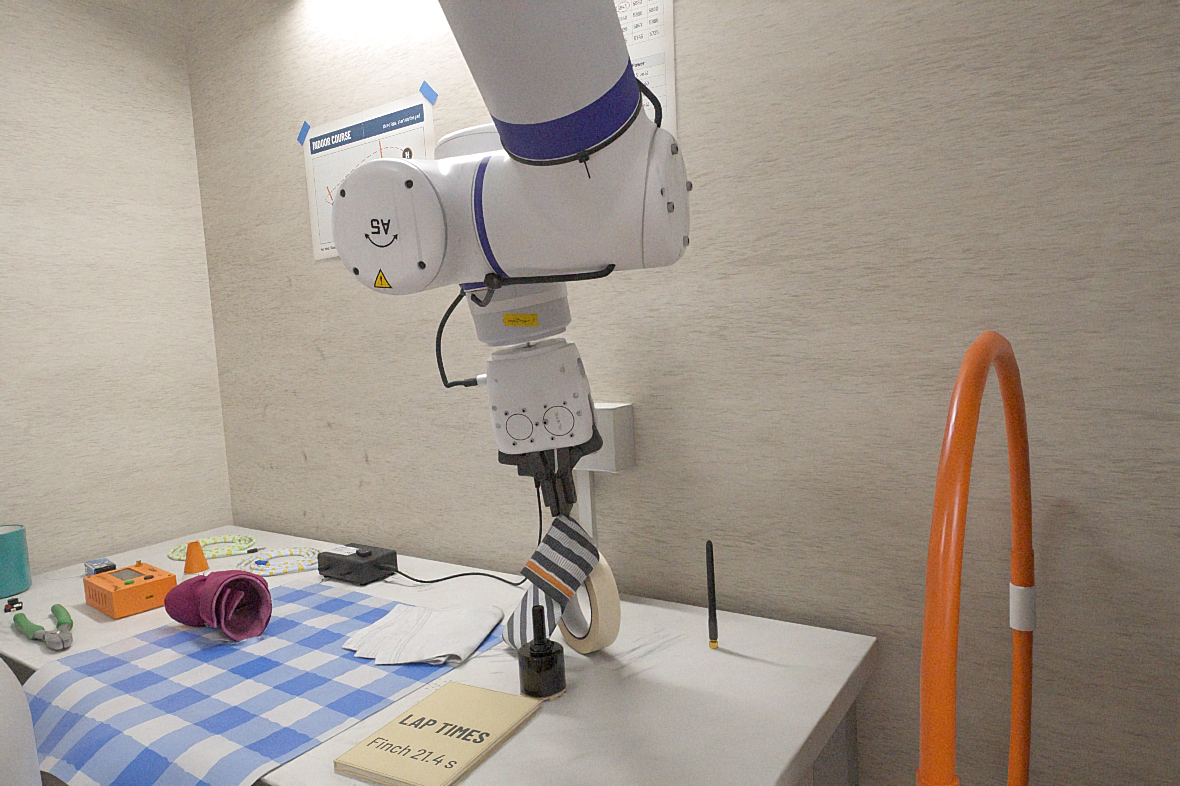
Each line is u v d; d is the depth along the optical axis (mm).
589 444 775
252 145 1349
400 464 1222
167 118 1405
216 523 1484
